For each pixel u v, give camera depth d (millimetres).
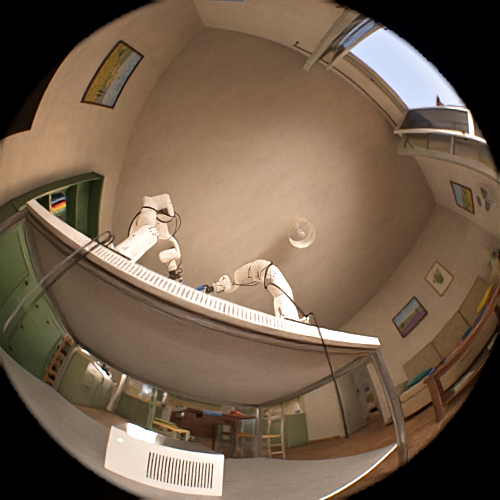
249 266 1139
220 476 139
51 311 693
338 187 1750
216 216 1997
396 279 2263
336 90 1108
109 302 438
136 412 2565
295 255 2236
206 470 153
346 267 2320
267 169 1708
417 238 1987
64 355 942
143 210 703
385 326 2082
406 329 1627
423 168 1300
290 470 249
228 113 1392
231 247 2201
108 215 1868
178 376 741
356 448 466
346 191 1764
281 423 1308
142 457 117
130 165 1643
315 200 1854
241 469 320
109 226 2007
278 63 1000
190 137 1526
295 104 1296
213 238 2143
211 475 137
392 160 1447
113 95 713
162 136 1496
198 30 593
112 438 122
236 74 1118
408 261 2103
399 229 1944
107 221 1902
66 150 644
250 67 1058
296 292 2570
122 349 642
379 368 467
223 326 396
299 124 1421
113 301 432
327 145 1511
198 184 1805
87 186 1169
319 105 1265
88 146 893
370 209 1845
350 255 2213
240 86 1210
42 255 362
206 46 833
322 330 480
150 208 717
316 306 2742
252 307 2753
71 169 833
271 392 852
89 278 391
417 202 1669
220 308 395
